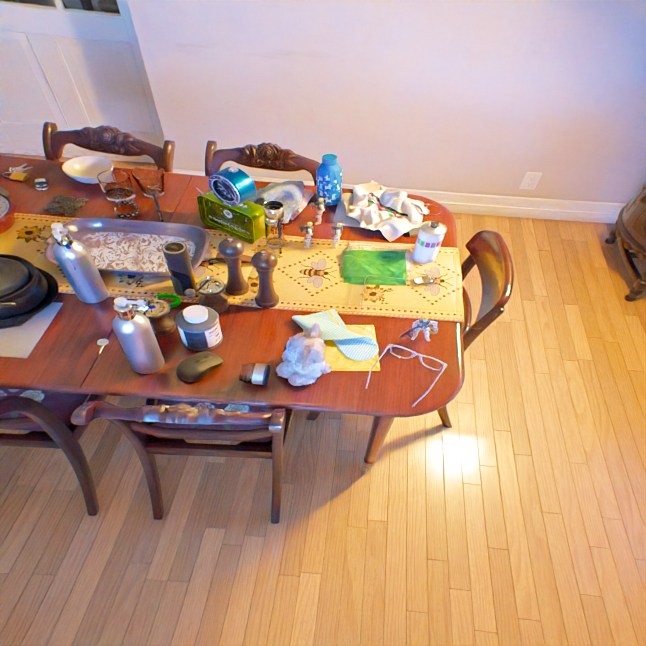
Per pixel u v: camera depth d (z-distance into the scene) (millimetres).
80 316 1403
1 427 1388
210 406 1562
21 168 1806
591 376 2263
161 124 2683
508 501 1880
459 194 2887
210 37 2321
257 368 1255
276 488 1659
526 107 2472
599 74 2339
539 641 1620
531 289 2598
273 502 1713
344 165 2796
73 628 1584
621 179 2764
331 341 1388
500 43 2256
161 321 1342
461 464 1961
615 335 2425
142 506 1806
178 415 1114
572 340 2393
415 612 1644
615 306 2548
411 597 1668
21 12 2495
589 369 2287
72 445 1528
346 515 1816
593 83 2370
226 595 1647
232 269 1400
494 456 1990
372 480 1901
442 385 1313
